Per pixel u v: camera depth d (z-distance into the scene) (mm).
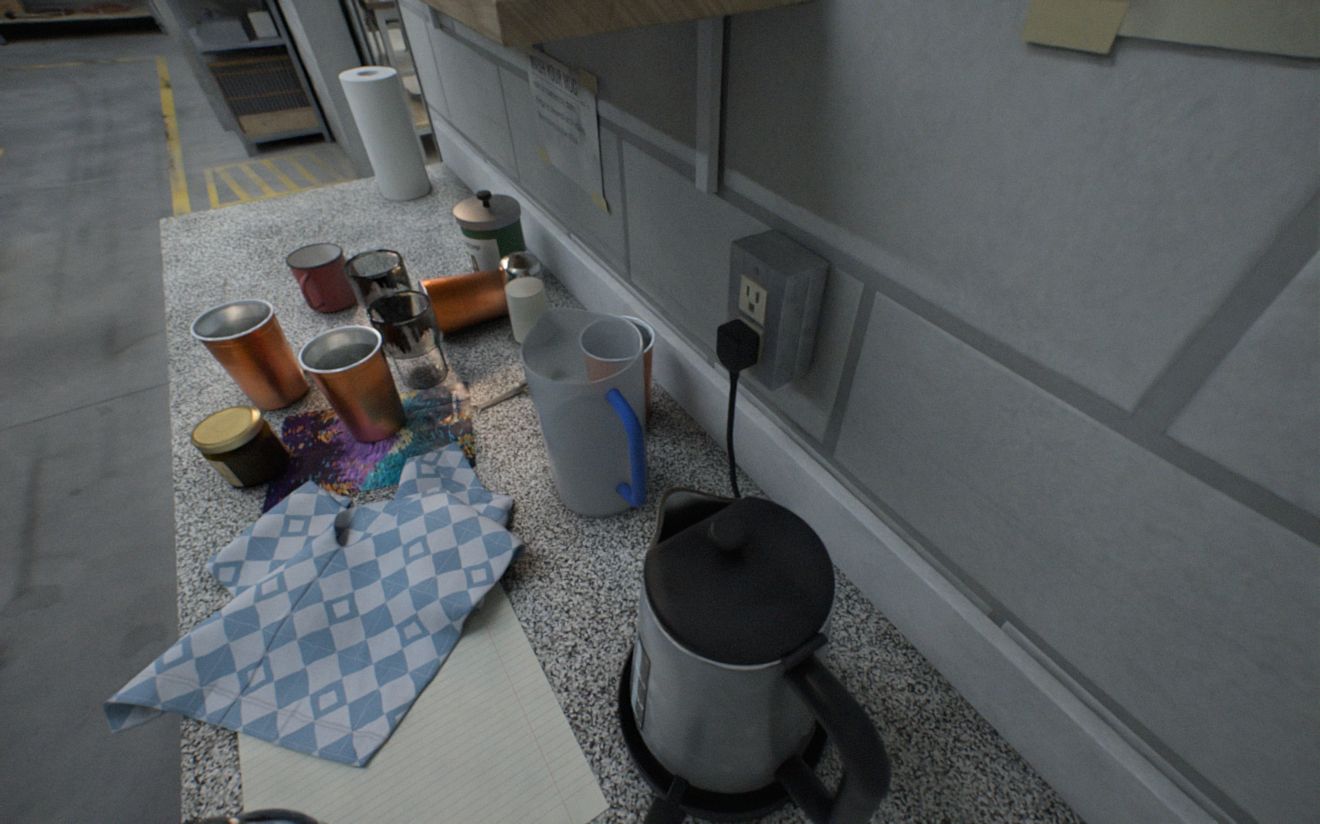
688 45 519
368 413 706
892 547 520
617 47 616
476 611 575
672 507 413
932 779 469
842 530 573
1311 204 239
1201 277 275
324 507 659
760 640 324
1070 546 388
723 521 355
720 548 346
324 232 1158
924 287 407
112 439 2018
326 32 3058
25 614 1561
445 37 1097
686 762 415
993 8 305
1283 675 314
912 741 489
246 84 3795
